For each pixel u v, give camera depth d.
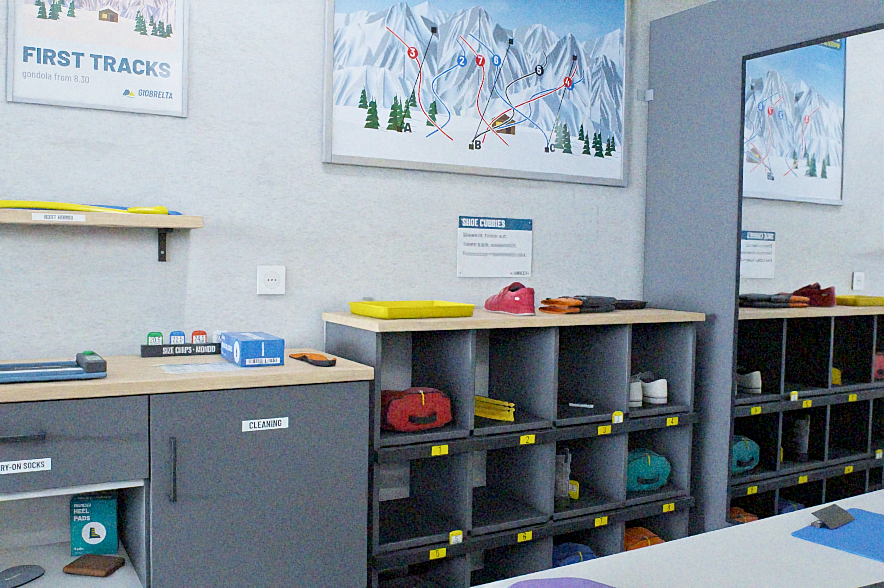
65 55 2.013
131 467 1.709
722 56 2.684
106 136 2.074
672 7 3.057
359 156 2.414
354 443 1.971
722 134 2.689
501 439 2.259
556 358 2.375
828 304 2.331
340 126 2.387
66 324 2.048
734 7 2.636
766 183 2.518
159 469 1.739
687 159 2.825
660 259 2.943
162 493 1.745
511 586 1.021
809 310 2.386
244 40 2.243
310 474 1.917
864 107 2.225
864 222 2.230
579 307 2.523
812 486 2.376
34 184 1.994
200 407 1.778
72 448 1.648
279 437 1.874
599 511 2.629
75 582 1.789
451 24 2.559
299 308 2.364
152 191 2.139
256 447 1.847
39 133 1.994
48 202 1.917
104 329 2.095
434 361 2.400
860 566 1.140
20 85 1.964
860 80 2.234
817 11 2.367
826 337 2.337
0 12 1.934
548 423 2.372
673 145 2.883
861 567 1.137
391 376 2.495
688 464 2.680
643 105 3.004
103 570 1.822
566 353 2.777
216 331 2.166
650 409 2.584
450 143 2.579
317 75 2.356
